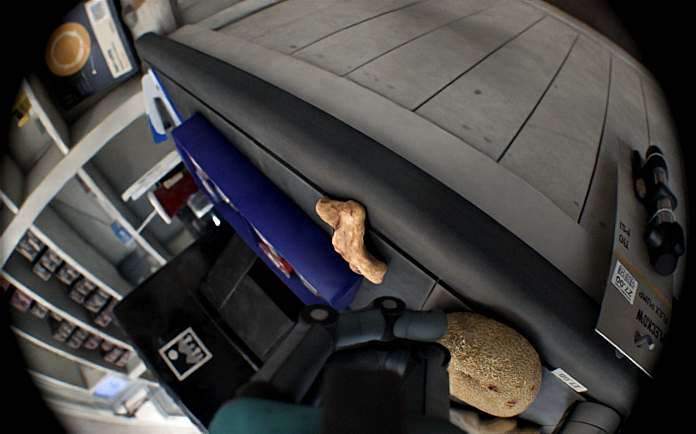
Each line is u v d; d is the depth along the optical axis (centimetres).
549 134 28.4
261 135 26.7
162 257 124.3
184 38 43.3
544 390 18.9
